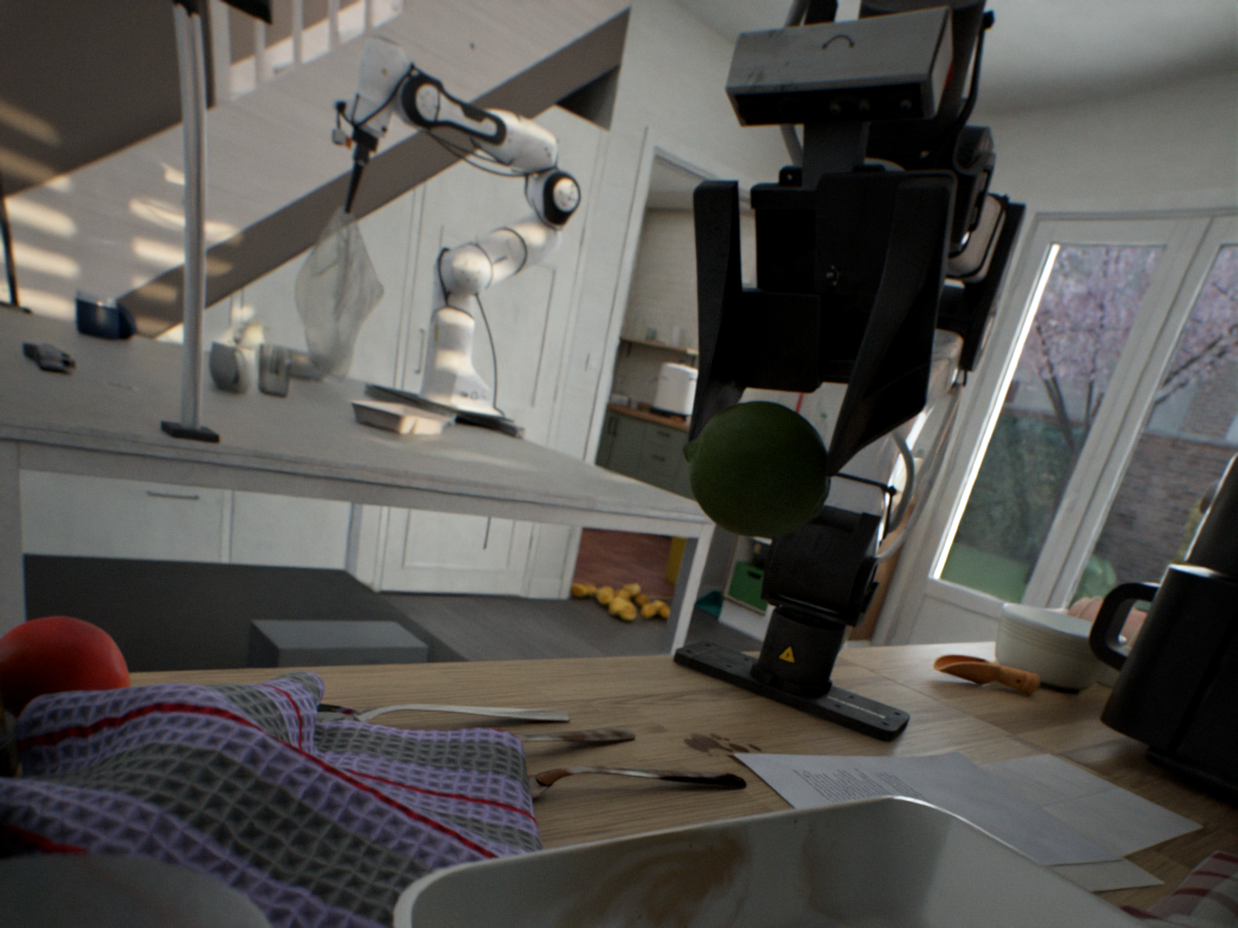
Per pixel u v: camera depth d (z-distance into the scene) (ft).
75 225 9.138
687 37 12.478
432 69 10.594
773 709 2.289
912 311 1.357
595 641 13.149
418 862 1.052
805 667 2.323
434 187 11.129
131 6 8.973
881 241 1.328
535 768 1.629
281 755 1.053
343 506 12.052
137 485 10.392
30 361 5.103
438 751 1.457
